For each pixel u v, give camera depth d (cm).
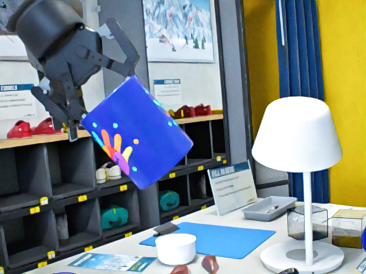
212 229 125.6
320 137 84.5
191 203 244.0
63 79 50.4
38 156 220.0
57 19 48.0
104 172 249.0
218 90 221.9
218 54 219.2
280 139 86.1
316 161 84.5
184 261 99.0
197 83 230.8
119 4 268.3
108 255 109.6
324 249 96.4
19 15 48.4
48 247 225.2
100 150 279.2
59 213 235.5
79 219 253.5
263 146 89.6
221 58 218.3
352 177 291.8
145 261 103.5
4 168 234.2
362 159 285.5
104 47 283.0
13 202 209.5
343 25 283.1
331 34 289.9
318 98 289.5
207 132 230.2
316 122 84.1
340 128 294.0
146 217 274.2
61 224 226.3
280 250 99.0
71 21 48.7
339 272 86.5
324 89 298.7
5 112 237.1
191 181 242.0
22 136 212.0
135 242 120.0
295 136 84.5
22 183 236.5
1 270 194.6
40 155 218.4
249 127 213.3
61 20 48.1
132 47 49.9
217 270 94.9
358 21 275.6
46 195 219.2
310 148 84.2
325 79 297.3
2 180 233.2
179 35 235.4
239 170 150.8
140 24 257.5
